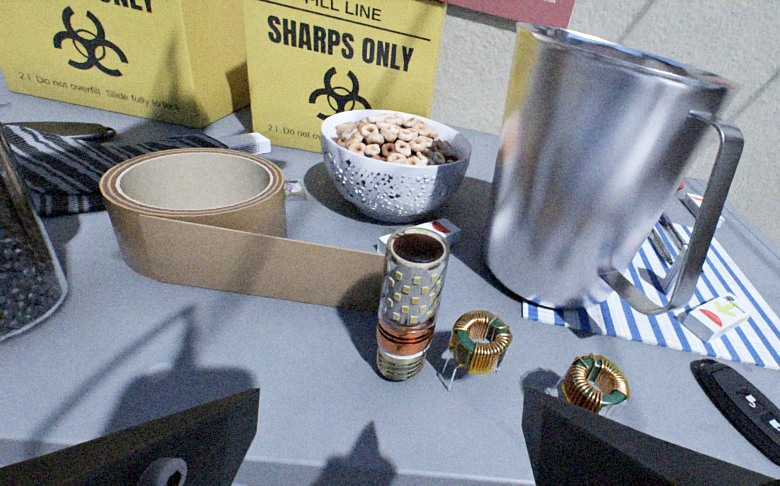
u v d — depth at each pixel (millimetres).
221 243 219
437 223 332
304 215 320
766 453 227
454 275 300
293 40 360
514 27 536
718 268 402
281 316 232
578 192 229
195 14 366
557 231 246
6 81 374
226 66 426
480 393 219
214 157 279
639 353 275
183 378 189
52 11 345
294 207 327
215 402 75
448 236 322
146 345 198
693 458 58
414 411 201
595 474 65
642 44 552
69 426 162
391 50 371
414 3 352
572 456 72
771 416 241
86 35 355
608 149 211
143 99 386
